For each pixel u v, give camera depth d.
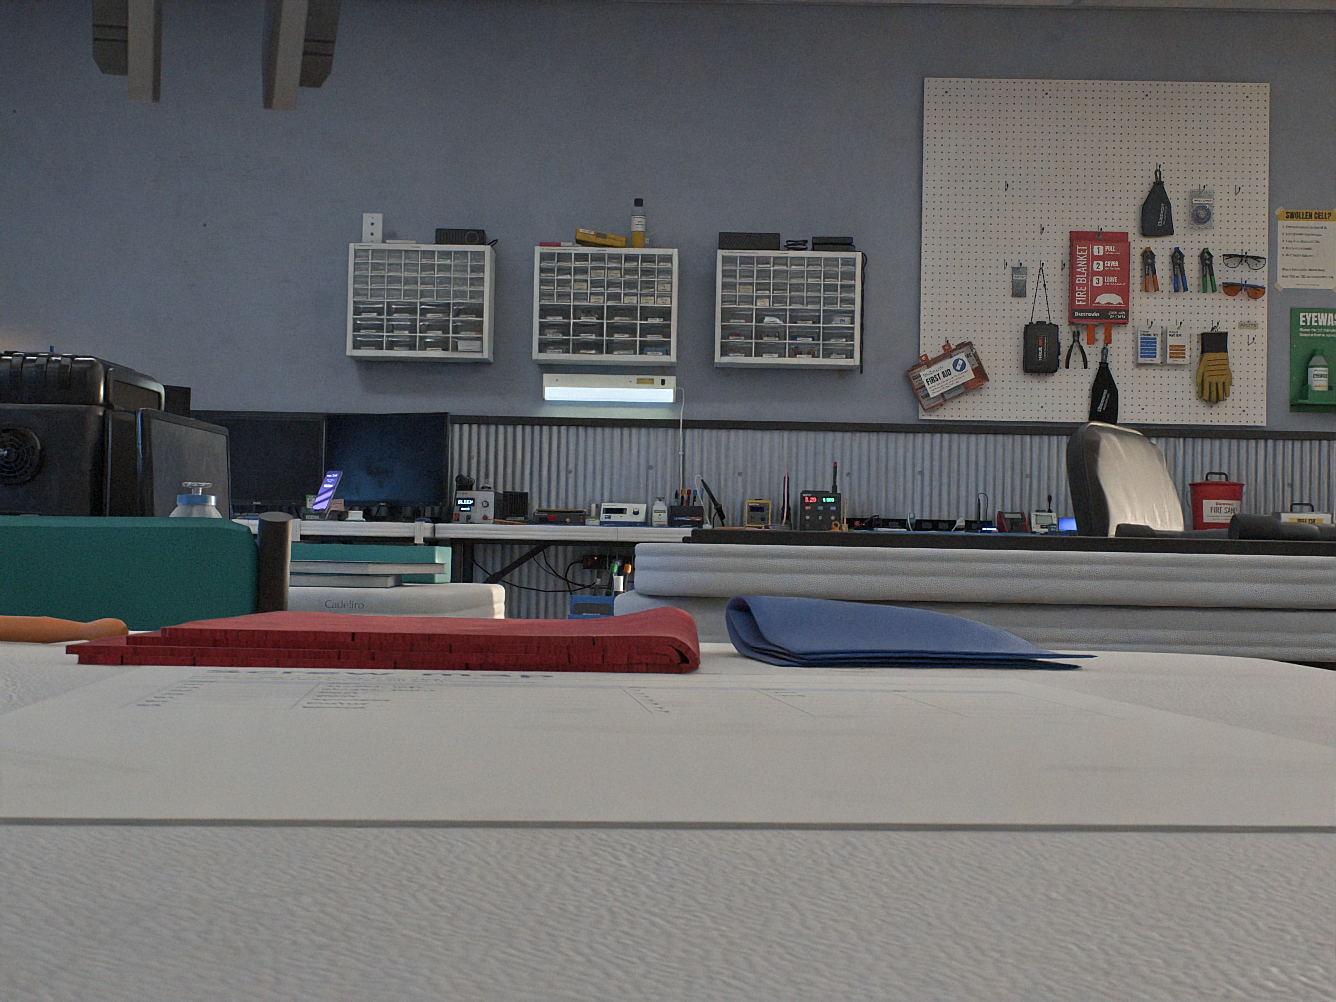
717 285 6.820
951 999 0.129
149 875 0.172
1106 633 1.715
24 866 0.175
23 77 7.054
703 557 1.704
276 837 0.196
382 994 0.127
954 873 0.182
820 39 7.012
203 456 3.768
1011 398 6.941
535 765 0.263
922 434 6.942
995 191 6.965
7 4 7.063
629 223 7.002
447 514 6.963
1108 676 0.532
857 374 6.972
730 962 0.139
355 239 7.016
